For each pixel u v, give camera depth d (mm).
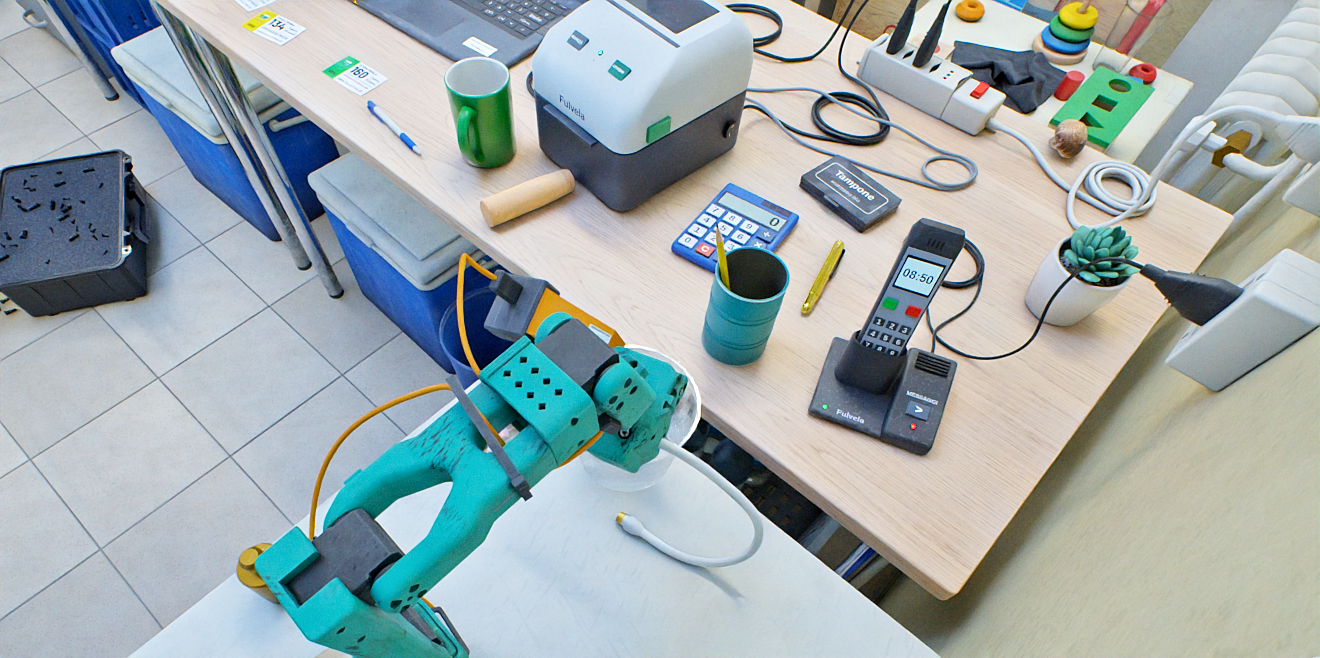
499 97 749
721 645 524
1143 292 749
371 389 1593
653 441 374
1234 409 474
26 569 1380
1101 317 732
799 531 1439
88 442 1518
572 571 549
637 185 761
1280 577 290
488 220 768
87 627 1328
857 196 791
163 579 1374
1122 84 1210
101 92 2075
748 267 655
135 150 1960
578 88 709
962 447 655
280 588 265
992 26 1467
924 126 875
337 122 862
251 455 1508
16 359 1618
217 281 1739
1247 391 479
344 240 1517
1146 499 488
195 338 1655
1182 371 535
